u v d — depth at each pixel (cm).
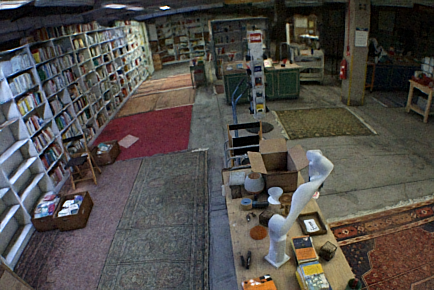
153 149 472.0
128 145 500.5
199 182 369.8
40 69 355.2
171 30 1207.9
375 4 948.7
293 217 139.1
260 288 142.6
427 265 215.9
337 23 1041.7
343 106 563.6
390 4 855.0
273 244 148.8
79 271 258.5
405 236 249.5
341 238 261.2
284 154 230.8
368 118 501.2
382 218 275.4
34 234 313.7
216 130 508.4
